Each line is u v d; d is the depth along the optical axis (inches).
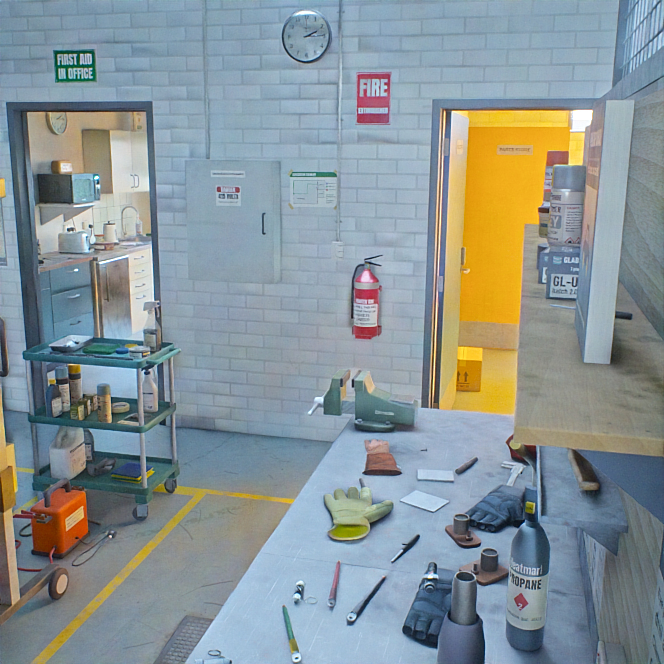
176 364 206.23
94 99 195.37
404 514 81.72
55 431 205.76
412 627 60.96
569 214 63.49
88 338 165.96
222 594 130.66
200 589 132.09
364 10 175.30
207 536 150.33
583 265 37.34
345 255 188.78
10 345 217.24
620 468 28.10
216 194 186.25
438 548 74.74
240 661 57.86
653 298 41.40
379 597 66.38
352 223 186.63
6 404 221.94
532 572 57.66
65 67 195.12
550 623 62.93
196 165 185.86
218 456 189.93
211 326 201.44
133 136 321.80
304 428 201.47
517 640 59.25
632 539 43.09
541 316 42.98
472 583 50.61
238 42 183.62
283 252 192.36
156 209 197.74
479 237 288.66
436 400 197.85
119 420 157.37
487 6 169.11
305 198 187.90
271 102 184.87
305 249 190.84
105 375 257.61
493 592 67.31
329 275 190.84
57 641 117.68
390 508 80.94
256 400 202.96
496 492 84.07
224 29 183.73
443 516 81.36
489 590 67.62
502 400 235.46
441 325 193.27
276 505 163.84
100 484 155.57
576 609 64.91
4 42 197.72
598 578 56.62
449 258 196.80
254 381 201.90
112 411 162.15
